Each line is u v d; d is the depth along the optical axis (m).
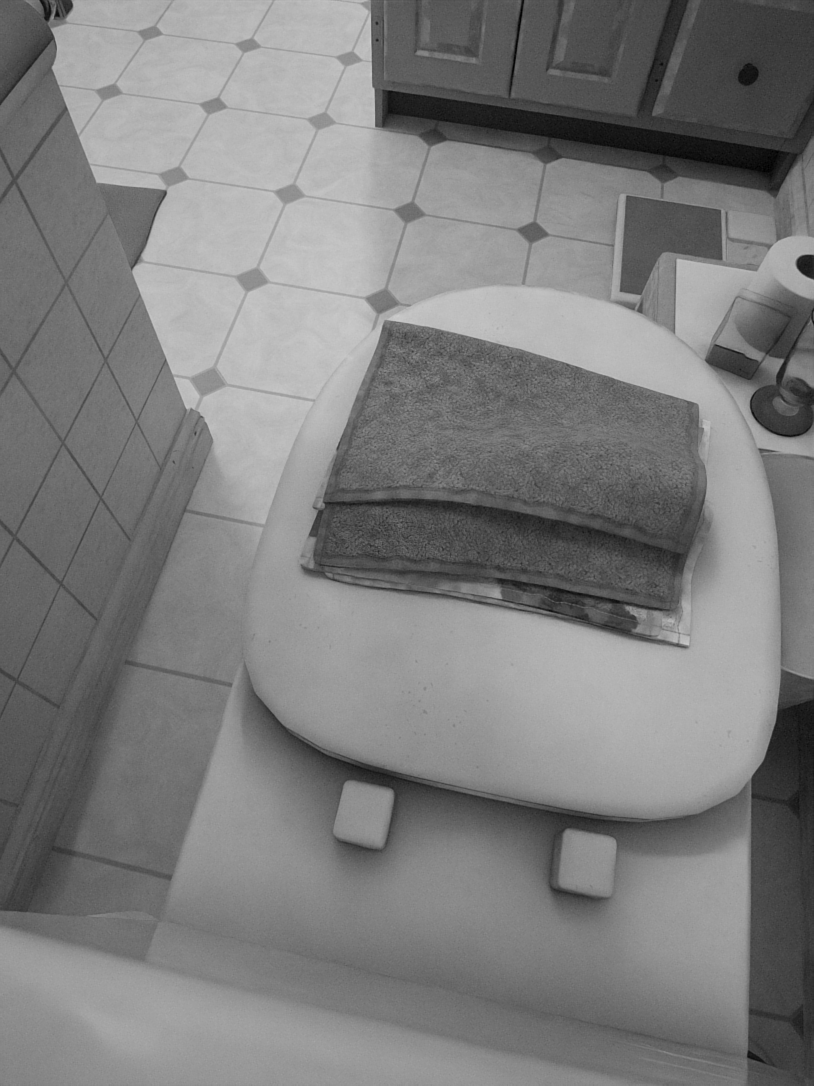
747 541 0.523
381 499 0.485
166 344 1.169
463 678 0.470
